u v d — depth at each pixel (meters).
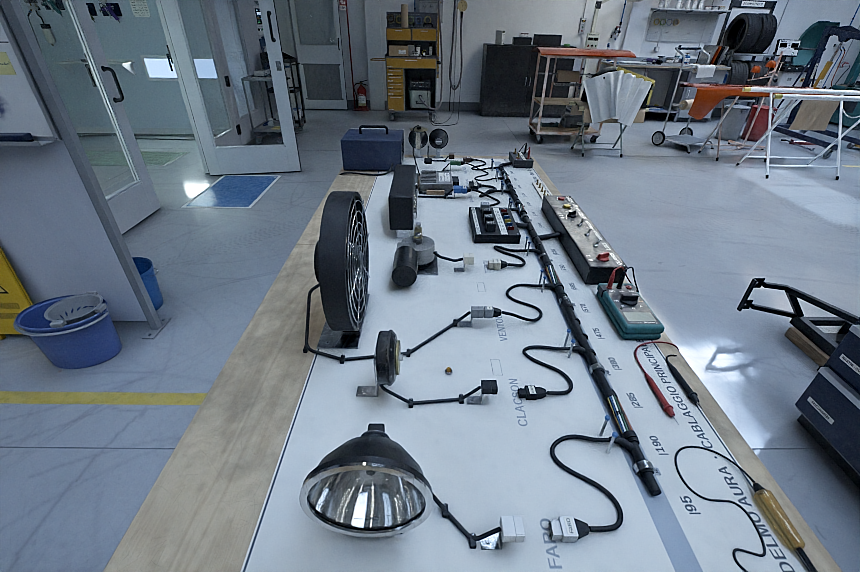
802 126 4.918
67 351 1.880
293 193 3.954
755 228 3.484
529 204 1.526
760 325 2.344
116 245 1.912
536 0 6.842
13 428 1.662
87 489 1.456
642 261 2.953
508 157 2.051
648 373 0.797
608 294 0.960
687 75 6.896
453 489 0.592
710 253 3.080
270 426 0.677
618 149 5.250
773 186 4.430
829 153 5.398
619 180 4.481
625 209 3.779
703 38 7.157
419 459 0.632
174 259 2.846
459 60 7.325
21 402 1.774
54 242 1.908
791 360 2.100
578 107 4.926
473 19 6.982
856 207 3.958
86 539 1.316
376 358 0.654
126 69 5.387
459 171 1.843
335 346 0.840
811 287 2.702
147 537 0.528
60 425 1.680
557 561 0.515
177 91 5.543
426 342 0.854
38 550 1.284
